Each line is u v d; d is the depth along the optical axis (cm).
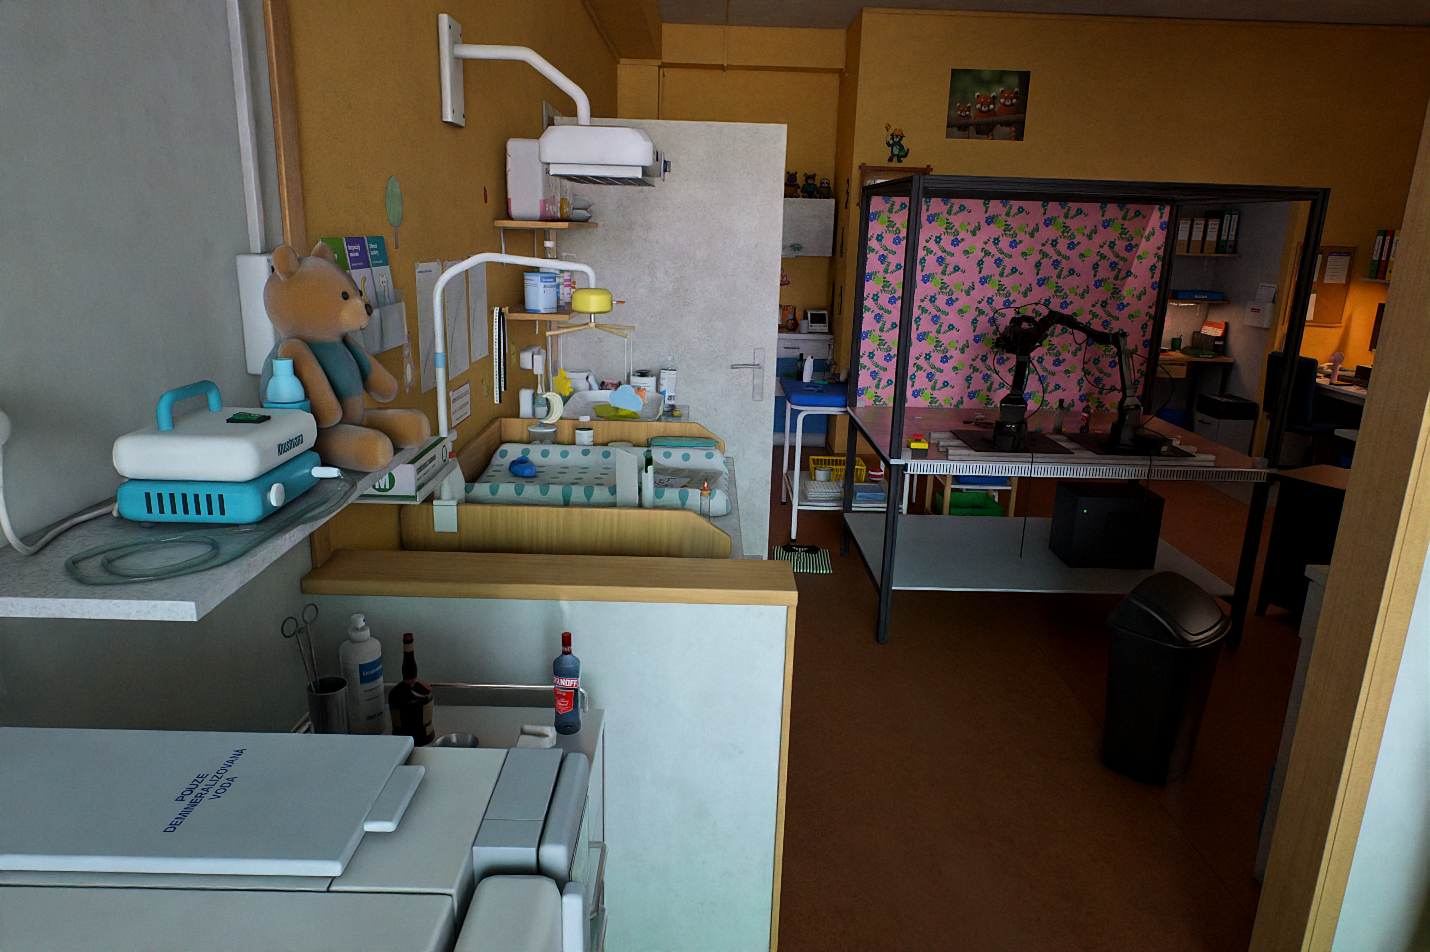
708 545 208.5
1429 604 161.6
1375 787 171.0
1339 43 614.7
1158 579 290.1
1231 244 712.6
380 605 160.0
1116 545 405.6
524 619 160.9
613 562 168.7
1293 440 678.5
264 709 145.1
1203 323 758.0
